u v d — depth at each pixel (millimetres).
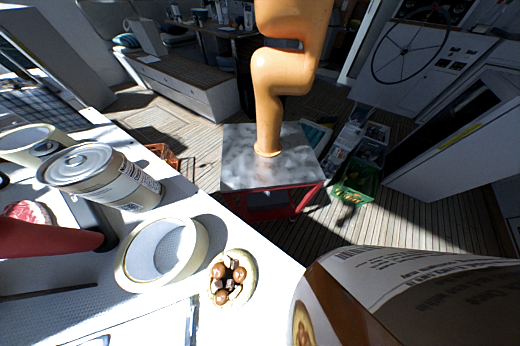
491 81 760
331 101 2278
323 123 1799
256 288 186
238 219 240
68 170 155
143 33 1667
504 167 800
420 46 1601
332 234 1043
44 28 1296
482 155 810
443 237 1074
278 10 231
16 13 1153
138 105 1912
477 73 1463
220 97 1588
